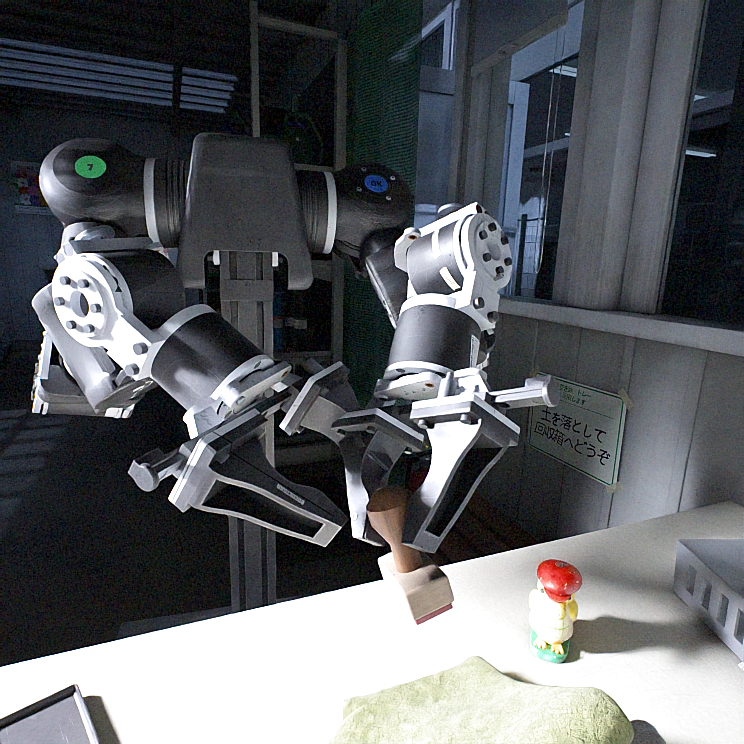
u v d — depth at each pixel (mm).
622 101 1002
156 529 2043
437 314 307
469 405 250
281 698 432
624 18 987
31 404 3619
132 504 2238
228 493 253
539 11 1186
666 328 928
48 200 503
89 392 354
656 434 993
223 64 3706
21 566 1778
